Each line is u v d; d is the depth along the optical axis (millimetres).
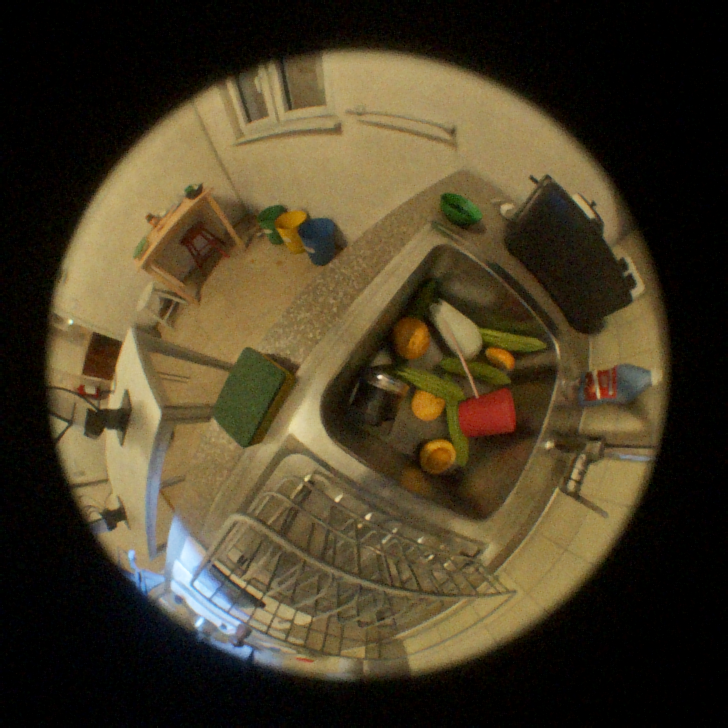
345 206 842
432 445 304
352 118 280
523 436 215
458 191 281
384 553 104
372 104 191
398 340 308
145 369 243
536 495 159
